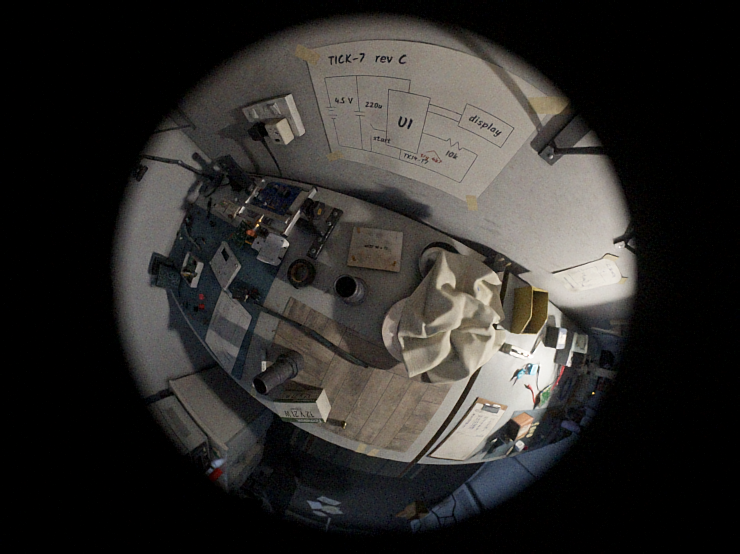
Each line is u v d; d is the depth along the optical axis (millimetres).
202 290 297
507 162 121
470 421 232
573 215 99
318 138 214
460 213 264
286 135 184
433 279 261
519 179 130
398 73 76
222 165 225
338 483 727
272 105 126
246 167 377
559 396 212
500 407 235
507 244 258
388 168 238
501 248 282
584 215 82
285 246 305
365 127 169
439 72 62
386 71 77
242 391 710
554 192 102
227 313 286
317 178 349
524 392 239
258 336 280
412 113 124
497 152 118
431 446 224
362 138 192
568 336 231
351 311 294
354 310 294
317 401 214
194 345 543
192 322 276
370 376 268
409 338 265
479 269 252
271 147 259
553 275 225
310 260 314
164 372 274
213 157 330
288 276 288
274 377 177
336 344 281
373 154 219
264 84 91
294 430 905
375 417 247
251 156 307
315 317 291
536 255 223
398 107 122
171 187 232
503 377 256
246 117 159
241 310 288
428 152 174
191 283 274
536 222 165
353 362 274
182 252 321
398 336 259
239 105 124
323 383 263
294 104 138
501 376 258
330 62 70
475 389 255
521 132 76
